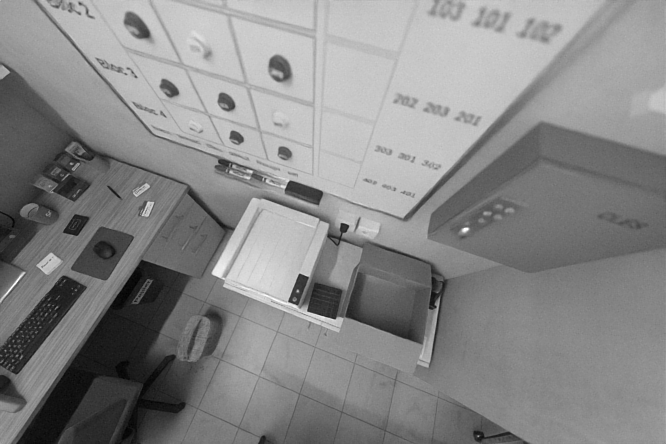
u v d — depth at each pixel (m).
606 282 0.511
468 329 0.892
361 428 1.461
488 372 0.733
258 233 0.954
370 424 1.470
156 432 1.418
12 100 1.014
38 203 1.165
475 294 0.923
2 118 1.005
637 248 0.418
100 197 1.190
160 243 1.225
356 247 1.157
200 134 0.740
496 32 0.286
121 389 1.117
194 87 0.559
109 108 0.827
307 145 0.603
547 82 0.324
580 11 0.248
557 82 0.320
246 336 1.634
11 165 1.078
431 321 1.039
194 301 1.709
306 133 0.564
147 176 1.246
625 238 0.407
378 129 0.478
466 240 0.548
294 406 1.491
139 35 0.457
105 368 1.533
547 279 0.648
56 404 1.087
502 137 0.416
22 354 0.905
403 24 0.311
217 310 1.691
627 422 0.409
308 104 0.484
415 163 0.526
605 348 0.474
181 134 0.782
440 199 0.631
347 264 1.123
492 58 0.310
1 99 0.984
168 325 1.643
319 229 0.932
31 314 0.961
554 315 0.596
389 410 1.501
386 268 0.974
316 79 0.427
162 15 0.421
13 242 1.087
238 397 1.499
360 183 0.671
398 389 1.546
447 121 0.410
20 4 0.537
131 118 0.836
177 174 1.193
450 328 1.005
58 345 0.936
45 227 1.120
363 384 1.550
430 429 1.471
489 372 0.729
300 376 1.555
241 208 1.324
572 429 0.480
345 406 1.501
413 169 0.545
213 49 0.447
